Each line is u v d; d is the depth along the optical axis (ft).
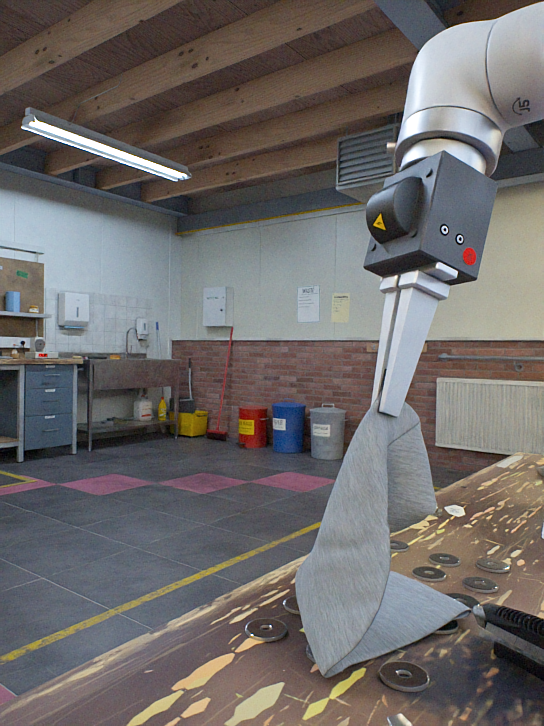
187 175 17.294
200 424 21.562
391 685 1.134
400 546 1.941
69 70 12.866
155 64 12.216
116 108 13.315
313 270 19.760
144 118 15.418
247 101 13.215
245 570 8.472
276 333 20.752
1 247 17.763
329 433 17.350
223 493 13.047
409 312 1.325
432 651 1.281
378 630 1.323
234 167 18.691
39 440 16.554
